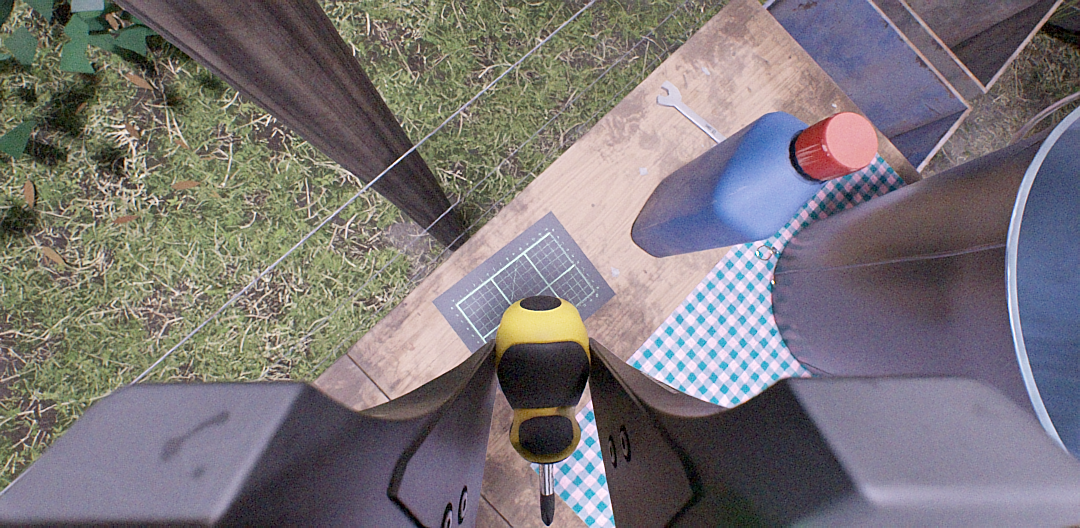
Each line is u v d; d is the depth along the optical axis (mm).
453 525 80
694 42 470
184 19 161
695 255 439
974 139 1564
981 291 223
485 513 379
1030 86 1635
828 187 470
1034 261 371
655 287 428
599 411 116
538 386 114
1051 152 300
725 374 426
